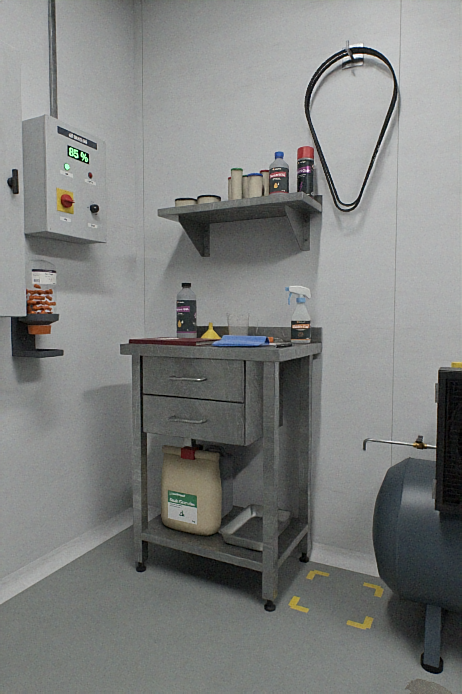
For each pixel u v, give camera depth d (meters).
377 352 1.836
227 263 2.107
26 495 1.800
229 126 2.069
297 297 1.970
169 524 1.862
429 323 1.747
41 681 1.305
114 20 2.151
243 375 1.615
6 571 1.732
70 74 1.933
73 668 1.353
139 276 2.327
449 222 1.700
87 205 1.858
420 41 1.712
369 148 1.810
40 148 1.690
